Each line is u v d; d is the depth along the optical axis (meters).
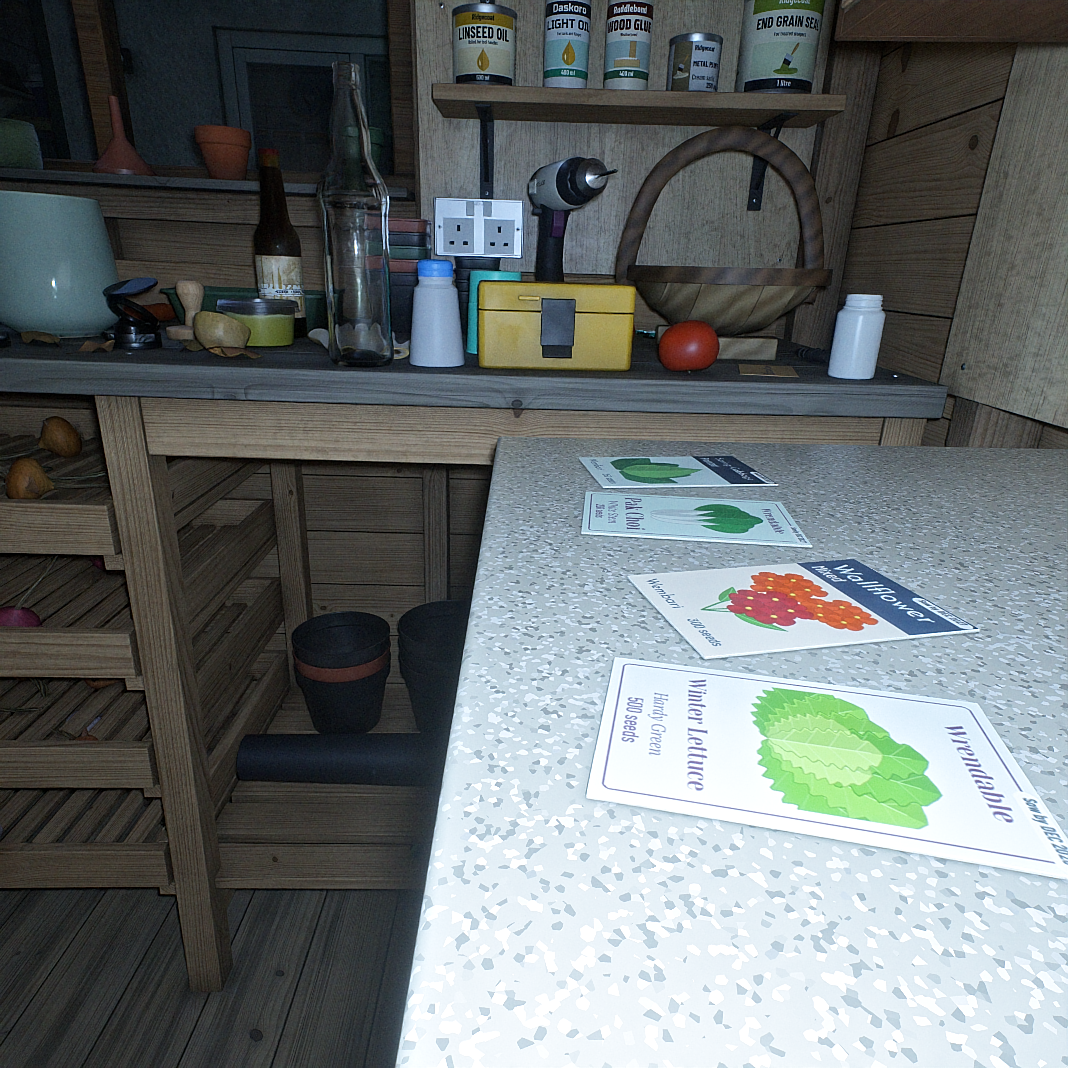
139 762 0.968
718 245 1.291
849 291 1.254
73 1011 1.084
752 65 1.107
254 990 1.115
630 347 0.834
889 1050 0.136
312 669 1.311
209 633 1.358
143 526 0.868
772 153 0.980
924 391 0.793
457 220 1.230
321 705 1.344
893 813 0.192
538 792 0.197
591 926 0.158
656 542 0.379
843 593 0.321
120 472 0.846
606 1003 0.142
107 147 1.214
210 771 1.172
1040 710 0.243
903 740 0.221
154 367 0.779
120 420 0.826
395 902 1.267
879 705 0.239
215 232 1.355
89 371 0.780
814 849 0.181
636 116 1.161
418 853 1.104
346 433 0.837
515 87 1.078
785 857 0.178
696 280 0.859
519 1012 0.140
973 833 0.186
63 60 2.790
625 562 0.352
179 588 0.928
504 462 0.523
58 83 2.814
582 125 1.228
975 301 0.768
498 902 0.163
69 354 0.821
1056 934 0.162
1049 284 0.664
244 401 0.824
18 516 0.855
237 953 1.172
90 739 1.018
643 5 1.085
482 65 1.094
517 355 0.828
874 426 0.839
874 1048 0.137
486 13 1.073
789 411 0.799
